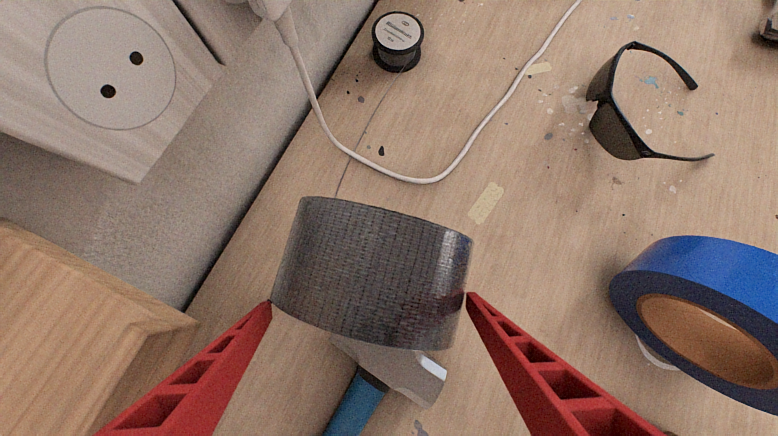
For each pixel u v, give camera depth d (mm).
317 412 266
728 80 370
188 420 71
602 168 335
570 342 285
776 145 346
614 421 68
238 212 318
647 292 241
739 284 187
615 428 68
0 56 91
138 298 111
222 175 269
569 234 314
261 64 255
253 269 299
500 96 358
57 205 157
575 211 321
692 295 207
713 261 203
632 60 376
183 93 154
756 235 317
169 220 233
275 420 264
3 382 98
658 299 266
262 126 293
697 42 385
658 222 319
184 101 157
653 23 393
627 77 369
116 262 205
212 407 82
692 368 250
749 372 218
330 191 322
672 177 333
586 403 69
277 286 123
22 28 93
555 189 327
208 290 293
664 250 235
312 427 263
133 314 104
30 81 100
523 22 389
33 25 95
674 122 353
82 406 84
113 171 138
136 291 116
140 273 229
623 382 277
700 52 381
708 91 365
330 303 105
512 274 302
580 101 358
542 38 383
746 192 330
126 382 90
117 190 184
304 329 284
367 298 104
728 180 334
